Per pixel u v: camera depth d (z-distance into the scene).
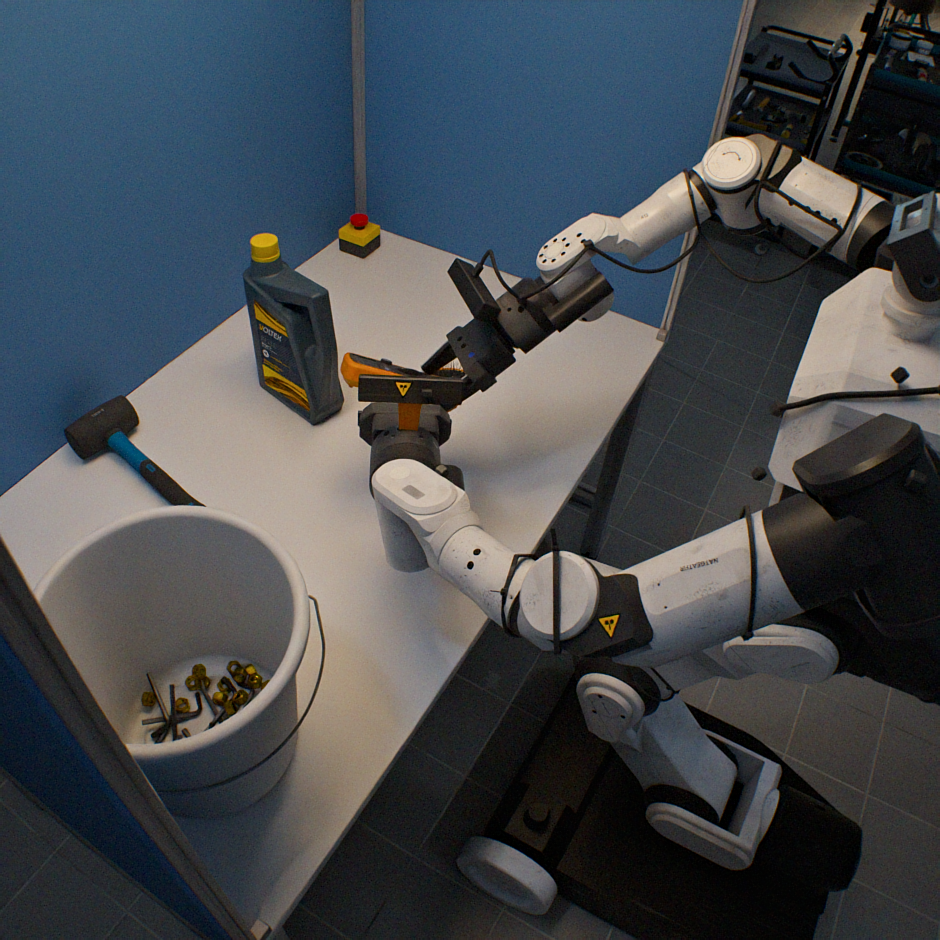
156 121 1.199
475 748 1.709
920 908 1.462
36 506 1.204
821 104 2.741
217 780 0.783
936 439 0.614
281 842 0.869
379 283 1.680
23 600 0.298
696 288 3.062
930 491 0.535
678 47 1.247
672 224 1.033
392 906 1.459
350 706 1.000
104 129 1.117
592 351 1.547
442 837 1.563
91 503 1.216
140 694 0.978
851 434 0.620
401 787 1.637
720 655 0.999
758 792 1.305
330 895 1.467
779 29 3.212
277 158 1.502
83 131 1.085
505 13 1.365
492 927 1.437
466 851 1.403
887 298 0.681
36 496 1.219
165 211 1.301
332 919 1.434
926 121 2.532
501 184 1.600
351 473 1.289
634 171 1.430
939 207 0.638
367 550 1.180
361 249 1.731
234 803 0.855
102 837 0.656
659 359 2.723
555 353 1.536
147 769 0.727
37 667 0.320
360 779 0.931
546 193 1.558
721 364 2.723
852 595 0.805
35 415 1.221
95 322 1.262
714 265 3.198
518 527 1.224
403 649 1.064
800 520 0.582
